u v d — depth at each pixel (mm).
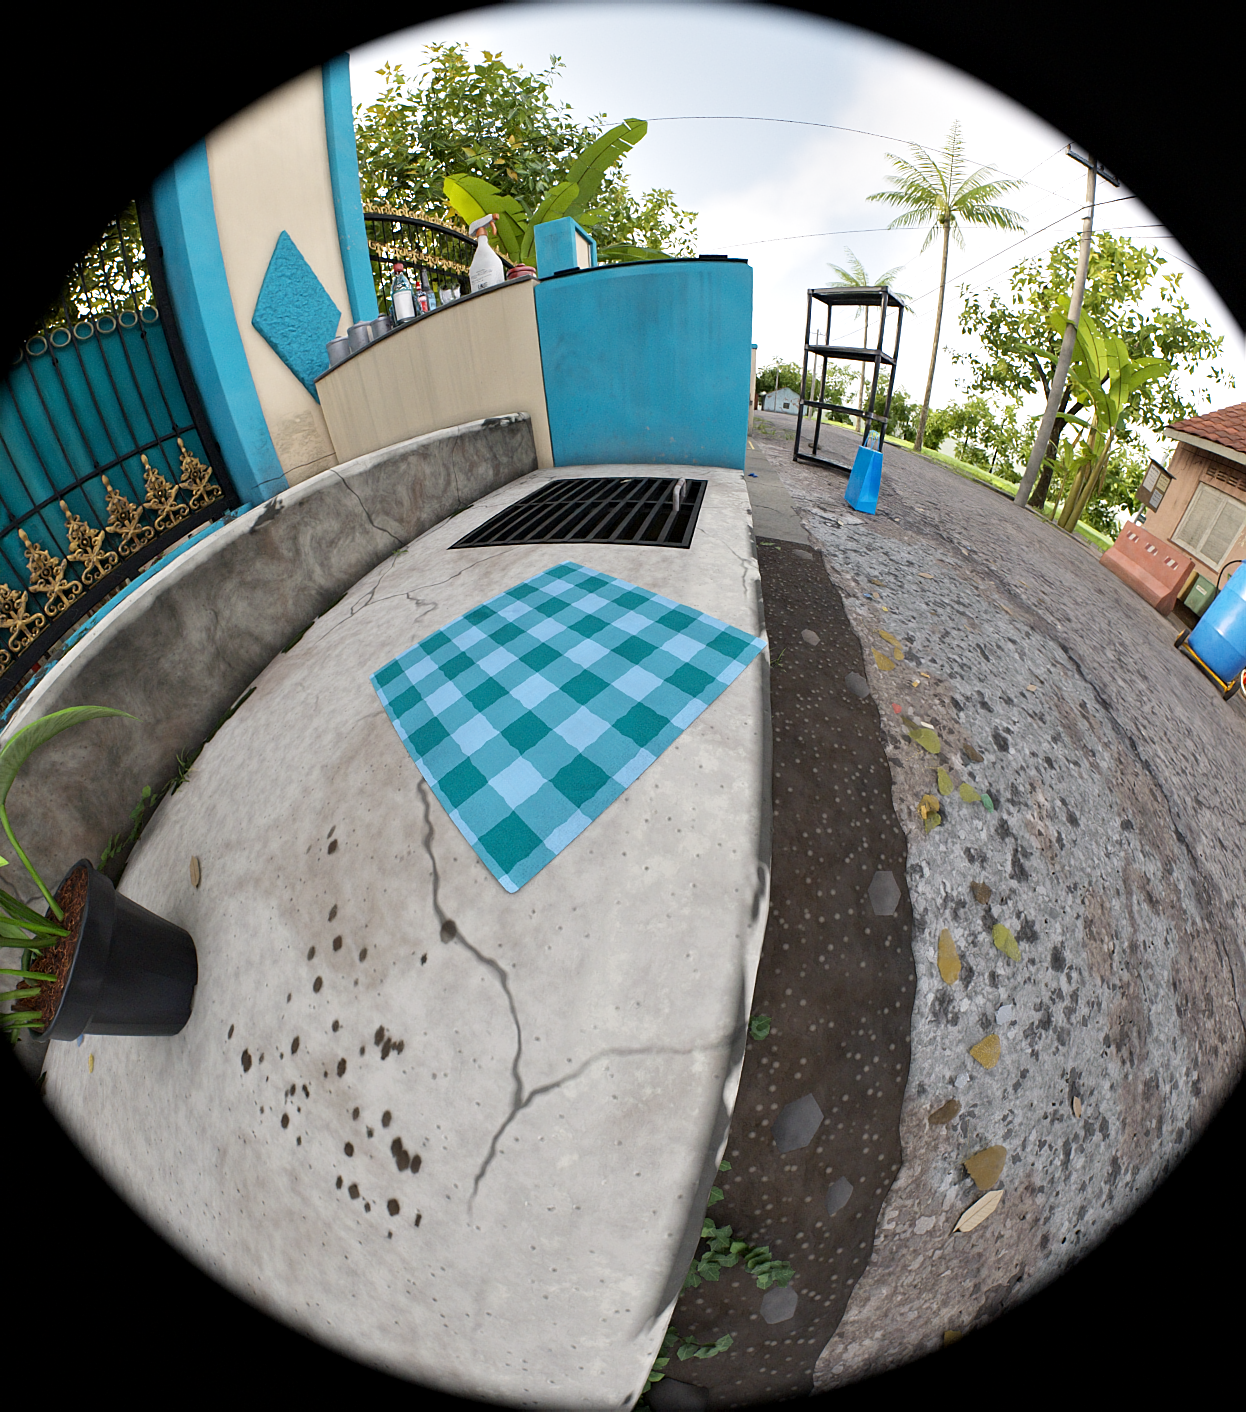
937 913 271
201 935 102
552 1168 65
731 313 497
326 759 215
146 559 395
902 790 381
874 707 482
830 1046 202
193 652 209
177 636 185
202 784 190
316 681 283
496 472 735
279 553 301
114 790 112
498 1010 118
